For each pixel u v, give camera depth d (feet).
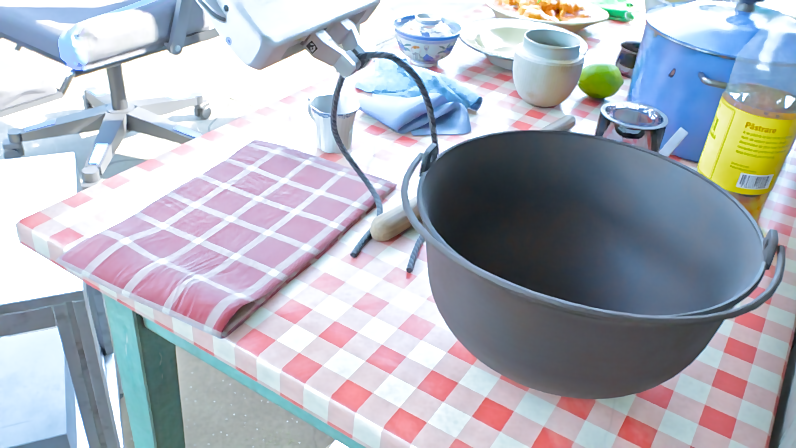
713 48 2.791
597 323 1.427
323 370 1.870
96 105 7.921
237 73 9.815
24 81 5.731
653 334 1.456
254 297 2.040
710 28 2.873
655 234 2.058
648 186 2.046
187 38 6.906
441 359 1.937
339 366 1.886
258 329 1.983
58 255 2.270
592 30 4.552
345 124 2.824
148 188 2.563
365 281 2.200
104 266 2.109
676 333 1.474
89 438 3.402
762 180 2.361
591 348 1.486
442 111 3.142
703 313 1.427
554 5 4.466
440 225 1.967
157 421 2.895
